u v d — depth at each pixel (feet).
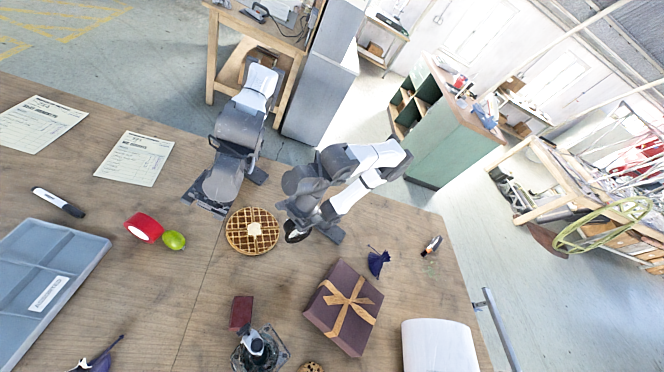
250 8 5.714
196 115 6.905
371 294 2.562
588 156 20.141
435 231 3.981
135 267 1.980
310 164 1.699
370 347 2.425
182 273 2.098
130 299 1.851
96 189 2.188
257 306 2.200
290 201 1.945
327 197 3.373
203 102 7.325
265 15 5.737
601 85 17.439
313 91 6.671
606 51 14.548
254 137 1.322
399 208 3.924
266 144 7.443
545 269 10.322
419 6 14.079
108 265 1.913
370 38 15.496
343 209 2.577
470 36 15.348
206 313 2.006
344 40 5.629
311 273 2.613
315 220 2.050
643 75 15.261
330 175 1.687
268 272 2.421
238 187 1.300
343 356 2.268
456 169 9.008
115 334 1.708
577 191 9.646
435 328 2.197
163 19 8.913
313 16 5.431
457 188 11.146
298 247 2.727
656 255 13.957
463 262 8.233
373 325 2.371
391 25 13.311
